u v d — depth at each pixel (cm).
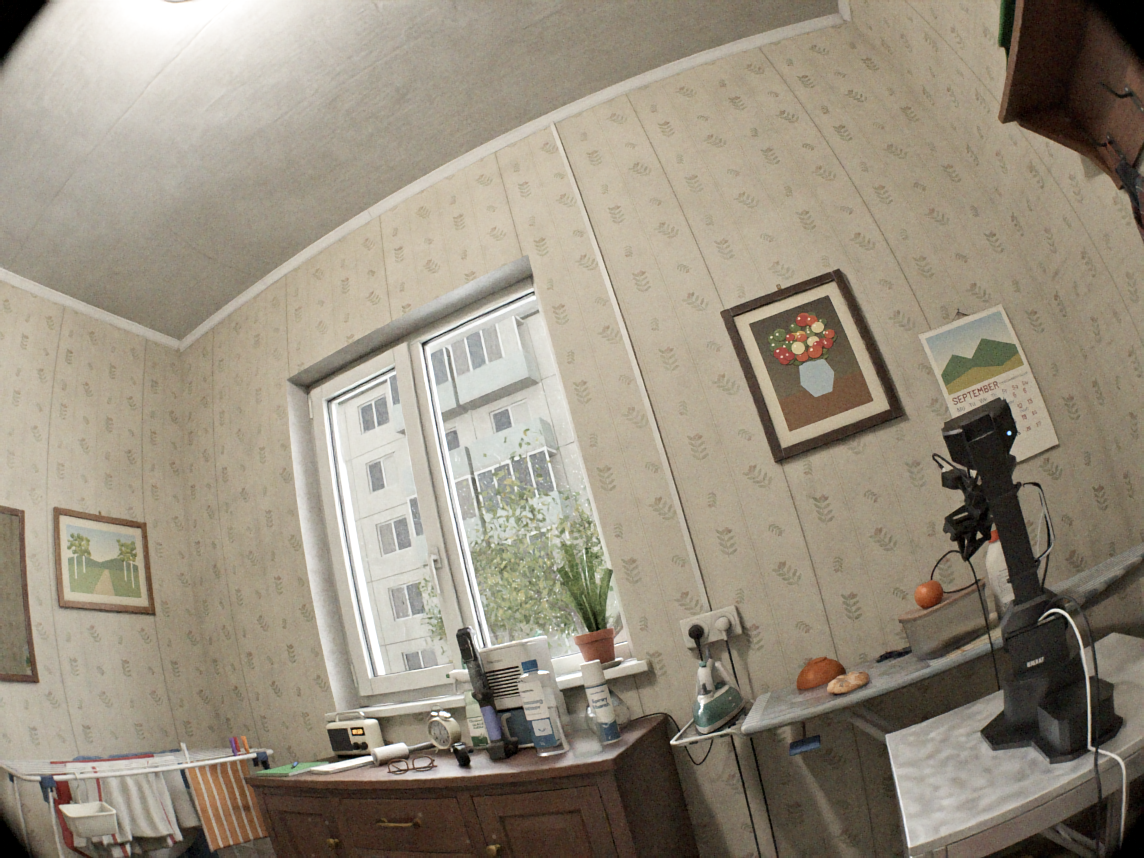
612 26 173.3
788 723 105.8
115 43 112.4
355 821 134.8
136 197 176.2
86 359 213.4
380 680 202.7
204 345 265.7
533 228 203.3
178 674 211.6
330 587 219.5
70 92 118.3
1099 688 46.6
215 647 225.7
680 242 182.3
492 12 158.1
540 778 118.7
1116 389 109.1
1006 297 141.4
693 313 176.4
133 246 198.6
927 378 147.7
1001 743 57.8
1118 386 107.6
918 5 120.2
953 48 117.7
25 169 133.2
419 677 197.2
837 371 156.8
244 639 219.2
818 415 156.7
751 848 138.2
